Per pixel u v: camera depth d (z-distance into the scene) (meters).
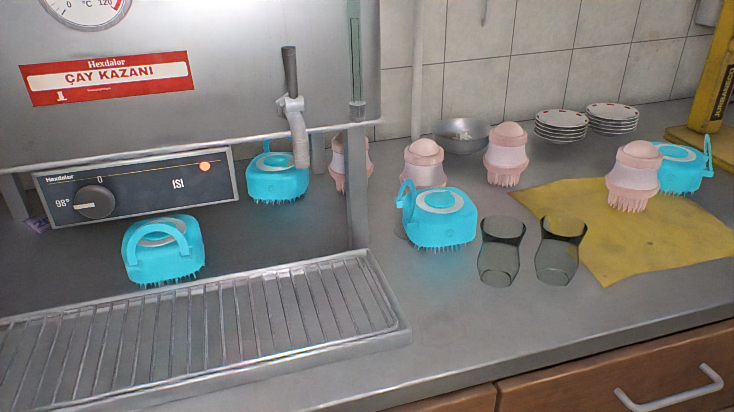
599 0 1.059
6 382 0.532
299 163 0.525
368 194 0.872
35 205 0.872
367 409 0.521
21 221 0.826
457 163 0.968
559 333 0.576
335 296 0.637
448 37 1.006
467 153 0.981
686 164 0.810
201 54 0.511
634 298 0.624
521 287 0.648
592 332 0.576
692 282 0.647
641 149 0.749
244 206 0.848
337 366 0.544
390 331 0.560
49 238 0.780
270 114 0.560
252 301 0.608
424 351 0.558
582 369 0.633
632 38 1.126
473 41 1.025
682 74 1.214
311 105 0.568
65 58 0.479
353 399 0.508
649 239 0.730
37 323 0.607
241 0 0.497
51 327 0.603
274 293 0.645
